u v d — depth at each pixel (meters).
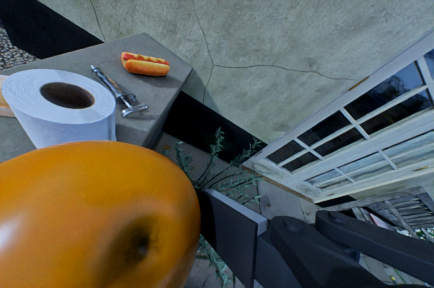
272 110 0.848
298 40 0.588
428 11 0.499
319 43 0.590
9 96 0.144
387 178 1.348
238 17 0.549
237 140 1.065
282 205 1.403
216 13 0.545
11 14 0.595
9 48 0.668
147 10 0.553
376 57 0.611
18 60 0.662
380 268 1.901
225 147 1.136
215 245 0.056
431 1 0.481
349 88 0.748
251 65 0.672
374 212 1.919
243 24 0.563
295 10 0.522
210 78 0.733
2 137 0.188
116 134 0.280
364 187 1.493
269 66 0.670
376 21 0.528
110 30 0.611
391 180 1.349
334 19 0.532
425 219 1.697
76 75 0.199
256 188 1.314
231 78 0.725
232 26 0.570
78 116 0.171
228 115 0.900
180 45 0.633
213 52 0.644
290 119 0.887
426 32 0.540
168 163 0.050
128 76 0.391
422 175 1.218
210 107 0.866
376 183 1.428
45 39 0.655
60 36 0.641
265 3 0.515
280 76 0.700
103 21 0.590
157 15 0.562
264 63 0.662
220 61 0.670
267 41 0.598
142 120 0.335
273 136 1.007
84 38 0.640
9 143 0.188
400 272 2.246
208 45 0.625
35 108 0.151
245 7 0.526
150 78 0.443
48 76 0.176
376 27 0.540
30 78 0.163
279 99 0.792
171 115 0.934
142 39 0.552
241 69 0.689
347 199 1.681
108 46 0.413
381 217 2.040
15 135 0.196
